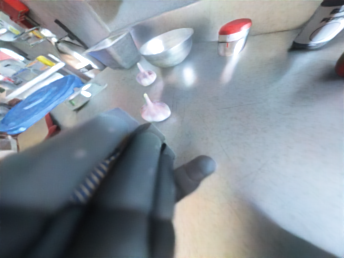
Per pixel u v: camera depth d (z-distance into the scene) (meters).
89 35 0.520
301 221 0.082
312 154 0.101
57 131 0.251
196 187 0.058
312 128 0.113
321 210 0.082
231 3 0.214
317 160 0.098
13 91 1.014
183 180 0.060
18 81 1.179
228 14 0.232
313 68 0.152
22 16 0.534
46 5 0.444
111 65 0.380
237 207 0.097
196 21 0.269
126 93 0.286
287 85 0.150
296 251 0.075
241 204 0.097
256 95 0.157
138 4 0.298
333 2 0.124
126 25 0.380
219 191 0.108
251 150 0.119
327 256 0.071
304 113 0.123
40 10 0.489
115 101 0.280
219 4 0.222
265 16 0.212
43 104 0.573
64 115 0.332
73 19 0.459
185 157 0.138
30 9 0.512
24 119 0.556
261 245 0.081
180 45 0.219
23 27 0.653
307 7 0.182
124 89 0.303
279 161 0.106
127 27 0.370
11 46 1.321
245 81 0.178
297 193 0.090
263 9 0.204
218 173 0.117
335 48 0.159
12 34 0.901
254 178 0.105
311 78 0.145
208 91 0.193
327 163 0.095
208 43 0.299
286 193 0.092
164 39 0.297
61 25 0.524
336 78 0.134
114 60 0.335
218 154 0.128
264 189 0.098
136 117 0.215
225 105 0.164
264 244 0.081
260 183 0.101
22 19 0.573
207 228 0.096
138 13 0.322
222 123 0.149
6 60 1.417
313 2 0.175
